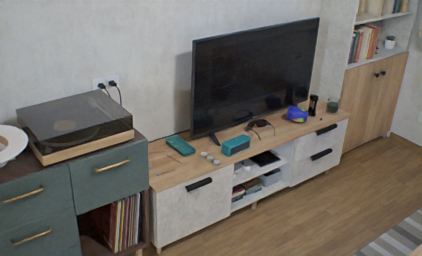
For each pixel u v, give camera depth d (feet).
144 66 7.948
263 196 9.497
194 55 7.785
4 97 6.652
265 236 8.959
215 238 8.858
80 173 6.374
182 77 8.562
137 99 8.152
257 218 9.427
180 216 8.081
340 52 9.995
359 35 9.992
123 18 7.311
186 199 7.988
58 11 6.612
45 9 6.481
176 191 7.750
